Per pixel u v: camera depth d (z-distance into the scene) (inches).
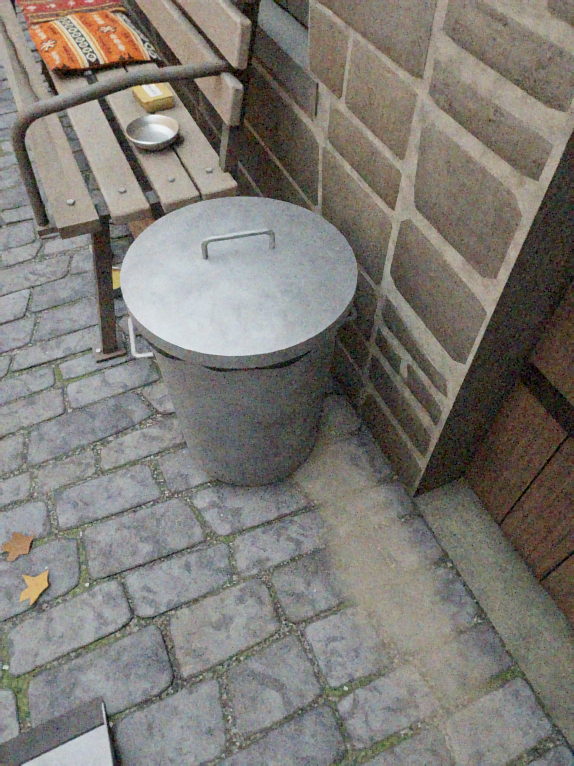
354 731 37.87
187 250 35.78
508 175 25.91
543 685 39.68
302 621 42.34
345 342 50.37
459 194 29.37
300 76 41.51
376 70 32.65
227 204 39.65
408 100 30.82
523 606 42.90
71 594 43.32
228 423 39.59
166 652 40.77
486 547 45.67
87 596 43.04
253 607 42.66
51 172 46.98
